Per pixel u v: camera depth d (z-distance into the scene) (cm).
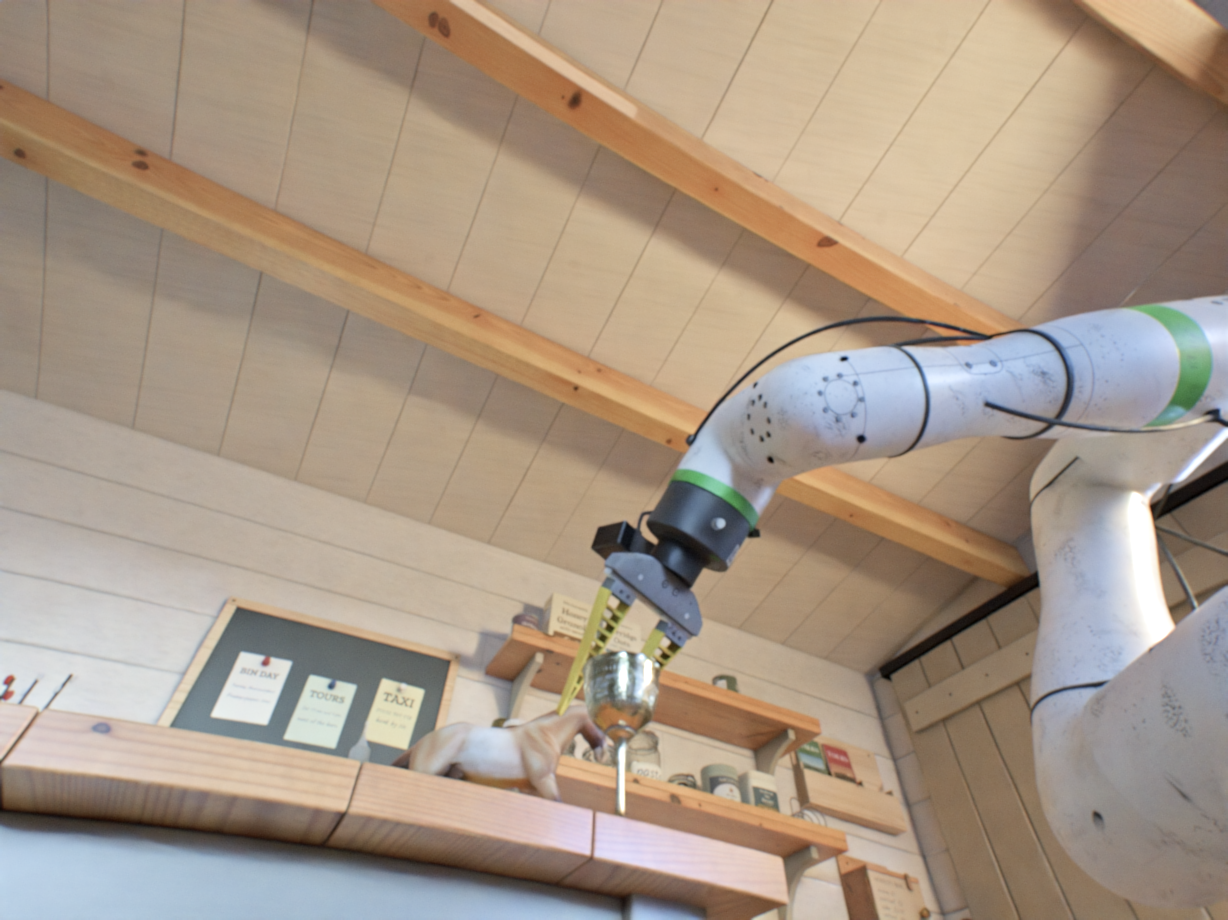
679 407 182.9
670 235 160.9
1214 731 45.1
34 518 159.3
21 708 35.3
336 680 164.1
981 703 211.3
